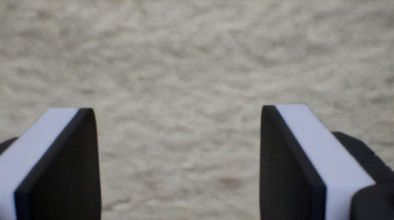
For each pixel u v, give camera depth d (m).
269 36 0.219
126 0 0.210
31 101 0.250
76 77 0.238
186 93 0.243
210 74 0.234
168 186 0.290
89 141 0.082
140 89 0.242
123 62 0.231
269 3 0.208
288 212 0.064
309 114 0.078
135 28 0.219
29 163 0.059
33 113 0.255
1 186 0.053
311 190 0.052
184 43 0.223
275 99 0.243
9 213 0.052
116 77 0.238
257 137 0.261
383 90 0.237
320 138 0.067
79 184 0.075
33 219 0.053
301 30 0.216
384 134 0.256
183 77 0.236
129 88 0.242
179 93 0.243
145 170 0.281
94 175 0.086
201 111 0.250
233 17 0.213
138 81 0.239
